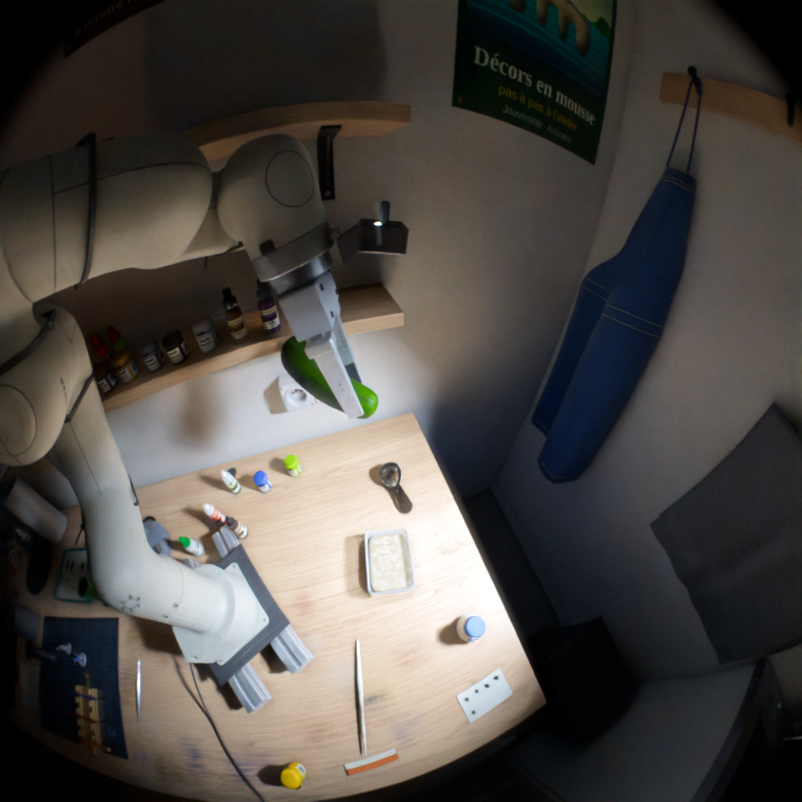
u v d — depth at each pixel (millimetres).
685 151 195
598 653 508
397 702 298
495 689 306
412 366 622
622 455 603
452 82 232
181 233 104
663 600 447
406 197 359
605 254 508
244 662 279
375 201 349
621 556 618
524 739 597
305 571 436
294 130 184
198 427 488
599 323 527
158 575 174
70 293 183
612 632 630
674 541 396
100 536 133
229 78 140
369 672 330
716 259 239
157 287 281
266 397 521
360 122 189
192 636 237
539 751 451
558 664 515
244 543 454
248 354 318
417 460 615
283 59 151
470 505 1349
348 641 362
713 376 314
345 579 434
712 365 312
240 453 592
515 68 216
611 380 515
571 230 489
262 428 571
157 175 68
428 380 674
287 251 165
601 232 494
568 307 674
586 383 574
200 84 126
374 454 621
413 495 556
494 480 1357
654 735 216
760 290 166
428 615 398
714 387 315
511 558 1155
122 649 234
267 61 145
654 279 355
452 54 196
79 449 138
